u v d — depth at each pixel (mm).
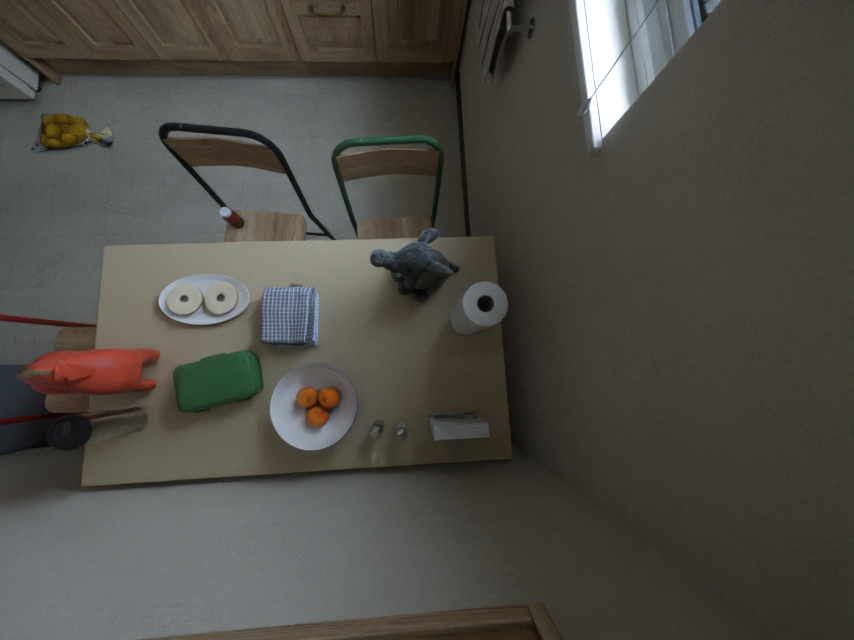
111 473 813
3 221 1627
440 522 575
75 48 1555
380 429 780
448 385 883
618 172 512
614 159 520
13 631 375
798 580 296
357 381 873
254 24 1478
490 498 665
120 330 863
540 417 852
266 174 1728
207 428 838
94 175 1682
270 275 903
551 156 734
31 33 1483
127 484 861
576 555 463
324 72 1791
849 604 263
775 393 307
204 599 409
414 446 856
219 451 832
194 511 671
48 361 604
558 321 730
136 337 862
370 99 1820
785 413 300
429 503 654
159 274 889
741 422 339
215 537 561
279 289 833
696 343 387
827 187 265
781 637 312
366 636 319
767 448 316
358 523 585
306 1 1394
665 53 551
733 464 349
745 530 340
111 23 1456
